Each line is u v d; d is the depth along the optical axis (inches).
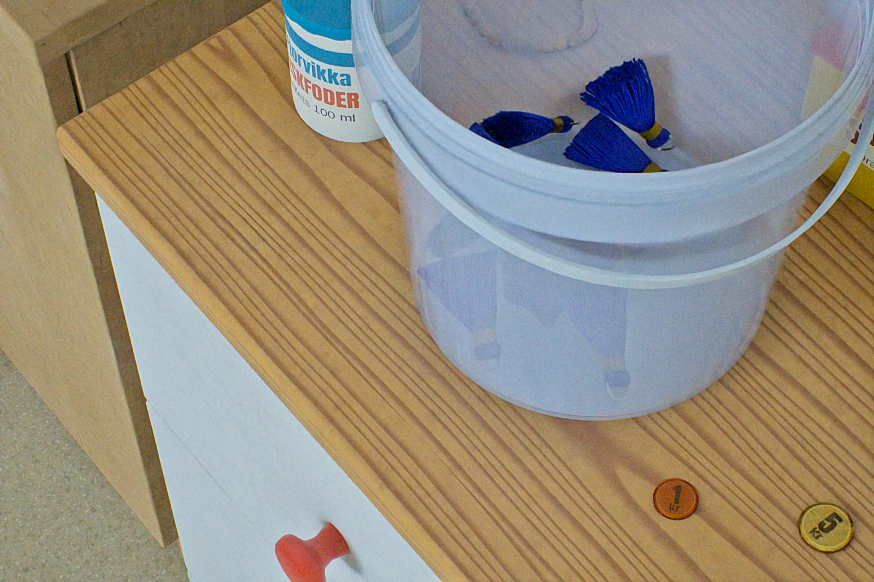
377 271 36.49
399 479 34.15
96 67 45.93
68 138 38.22
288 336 35.73
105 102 38.68
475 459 34.35
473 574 33.17
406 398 35.02
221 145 38.08
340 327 35.83
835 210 37.19
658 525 33.65
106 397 58.70
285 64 39.16
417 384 35.17
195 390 41.92
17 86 47.23
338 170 37.74
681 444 34.50
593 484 34.08
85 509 68.29
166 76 39.01
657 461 34.32
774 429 34.65
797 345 35.58
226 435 41.87
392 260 36.62
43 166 49.46
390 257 36.65
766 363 35.38
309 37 35.84
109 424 60.56
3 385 70.99
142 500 62.96
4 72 47.51
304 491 39.21
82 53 45.28
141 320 42.40
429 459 34.36
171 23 46.64
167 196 37.43
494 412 34.86
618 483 34.09
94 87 46.37
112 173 37.73
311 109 37.61
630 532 33.58
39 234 54.03
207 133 38.24
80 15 44.13
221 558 49.22
